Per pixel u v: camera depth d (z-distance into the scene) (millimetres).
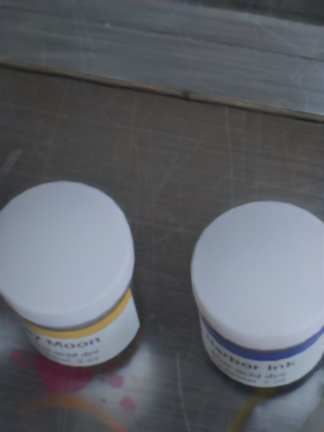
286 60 241
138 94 628
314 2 234
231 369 507
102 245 472
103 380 527
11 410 514
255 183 597
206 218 584
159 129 615
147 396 524
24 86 628
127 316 504
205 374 532
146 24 239
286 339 457
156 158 604
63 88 629
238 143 612
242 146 611
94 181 594
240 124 619
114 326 496
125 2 234
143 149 607
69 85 630
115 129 614
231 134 615
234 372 509
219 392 527
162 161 603
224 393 527
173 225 580
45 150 604
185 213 585
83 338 487
